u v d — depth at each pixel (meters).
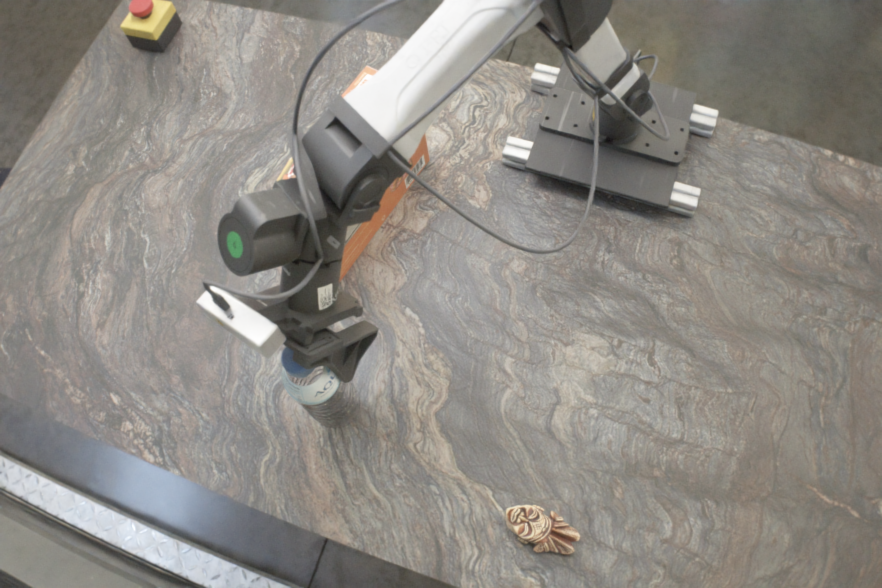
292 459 0.919
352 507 0.891
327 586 1.588
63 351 1.000
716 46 2.056
